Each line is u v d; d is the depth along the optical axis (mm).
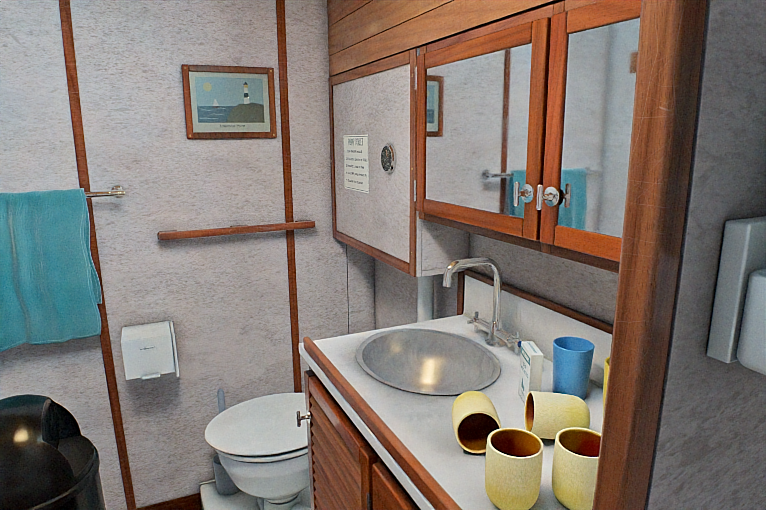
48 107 1424
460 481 714
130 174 1551
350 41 1550
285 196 1765
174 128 1578
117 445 1688
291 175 1760
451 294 1480
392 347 1272
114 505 1727
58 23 1393
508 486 627
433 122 1138
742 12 286
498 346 1180
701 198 302
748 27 291
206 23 1556
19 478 1031
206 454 1834
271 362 1871
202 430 1810
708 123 292
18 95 1387
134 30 1477
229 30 1588
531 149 854
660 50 277
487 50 931
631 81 670
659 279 300
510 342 1117
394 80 1320
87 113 1469
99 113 1483
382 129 1415
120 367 1650
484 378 1139
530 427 828
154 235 1616
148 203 1590
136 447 1722
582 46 738
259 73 1641
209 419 1813
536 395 802
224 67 1590
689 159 290
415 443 807
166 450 1769
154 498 1784
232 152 1667
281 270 1818
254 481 1495
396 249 1411
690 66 276
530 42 831
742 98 301
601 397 941
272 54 1657
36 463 1056
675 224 296
